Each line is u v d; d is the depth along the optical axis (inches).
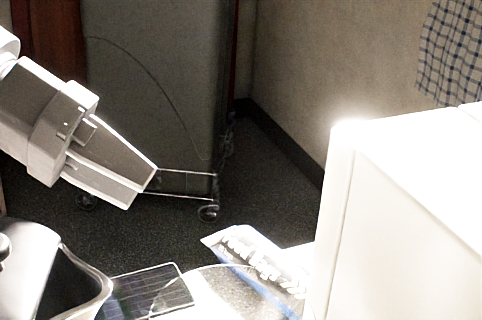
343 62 87.63
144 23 75.65
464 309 12.42
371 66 81.61
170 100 80.76
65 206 91.49
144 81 79.93
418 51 72.38
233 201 95.56
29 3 93.64
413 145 15.55
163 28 75.81
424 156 15.10
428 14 64.66
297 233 89.53
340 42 87.48
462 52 61.36
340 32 87.04
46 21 96.15
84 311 13.43
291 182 101.26
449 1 61.79
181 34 76.09
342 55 87.57
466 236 12.34
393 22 75.77
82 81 103.62
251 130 115.93
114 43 77.40
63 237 85.15
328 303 18.12
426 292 13.54
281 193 98.29
